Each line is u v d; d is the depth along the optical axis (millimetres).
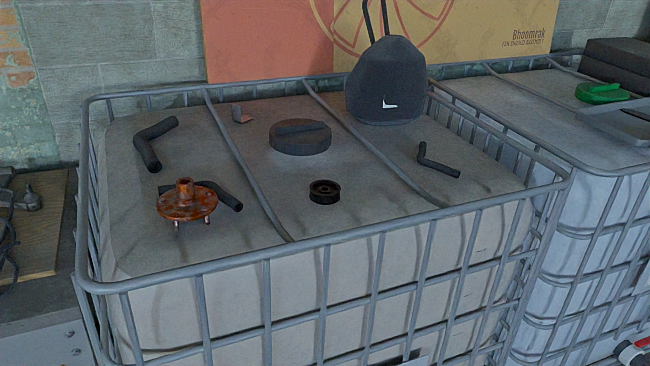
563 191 1173
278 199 1155
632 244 1518
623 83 1959
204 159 1316
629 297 1686
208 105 1612
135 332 859
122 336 987
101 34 1599
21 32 1506
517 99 1846
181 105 1827
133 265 940
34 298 1163
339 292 1073
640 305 1788
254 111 1628
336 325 1127
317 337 1121
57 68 1599
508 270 1325
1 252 1261
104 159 1335
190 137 1432
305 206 1131
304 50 1773
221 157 1331
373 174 1283
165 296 912
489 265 1229
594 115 1660
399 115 1522
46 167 1744
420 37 1945
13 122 1629
